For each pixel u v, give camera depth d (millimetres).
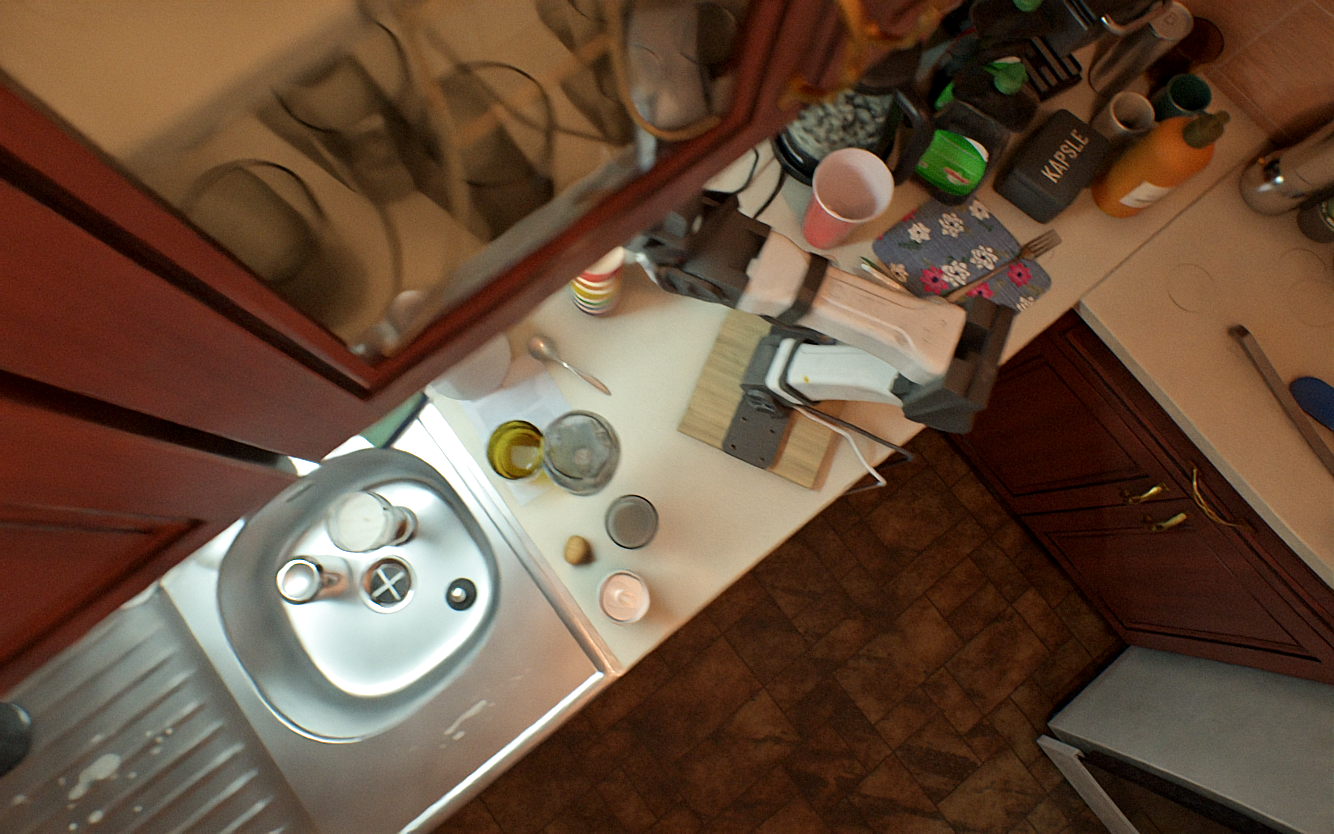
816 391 942
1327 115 1168
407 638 1222
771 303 730
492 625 1084
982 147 1069
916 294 1184
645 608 935
